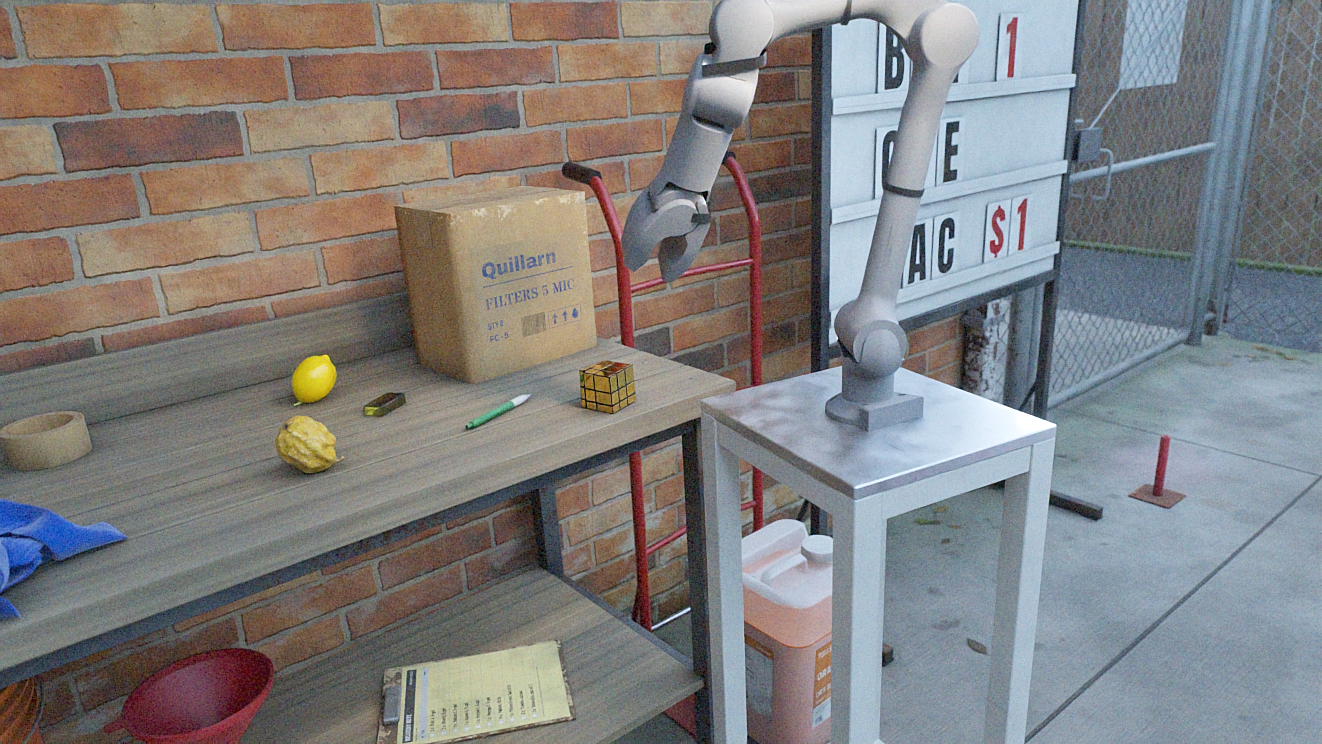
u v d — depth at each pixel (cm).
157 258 139.5
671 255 115.8
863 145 193.3
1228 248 407.1
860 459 103.5
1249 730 183.5
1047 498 112.9
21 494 114.5
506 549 194.5
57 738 146.4
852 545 99.5
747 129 210.4
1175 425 328.4
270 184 147.3
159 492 112.5
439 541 183.4
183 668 137.7
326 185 153.0
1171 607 224.3
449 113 163.8
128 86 131.9
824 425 113.6
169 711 133.9
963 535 262.7
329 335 157.1
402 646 171.9
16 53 123.0
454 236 137.3
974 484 106.0
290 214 150.4
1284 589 228.9
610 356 155.2
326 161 152.1
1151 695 194.7
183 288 142.8
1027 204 239.2
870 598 102.9
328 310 155.9
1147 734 183.9
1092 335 433.3
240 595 102.0
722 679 137.0
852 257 199.6
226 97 140.3
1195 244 390.1
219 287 146.1
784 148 219.4
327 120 150.6
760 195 218.0
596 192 170.0
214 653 139.3
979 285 234.8
